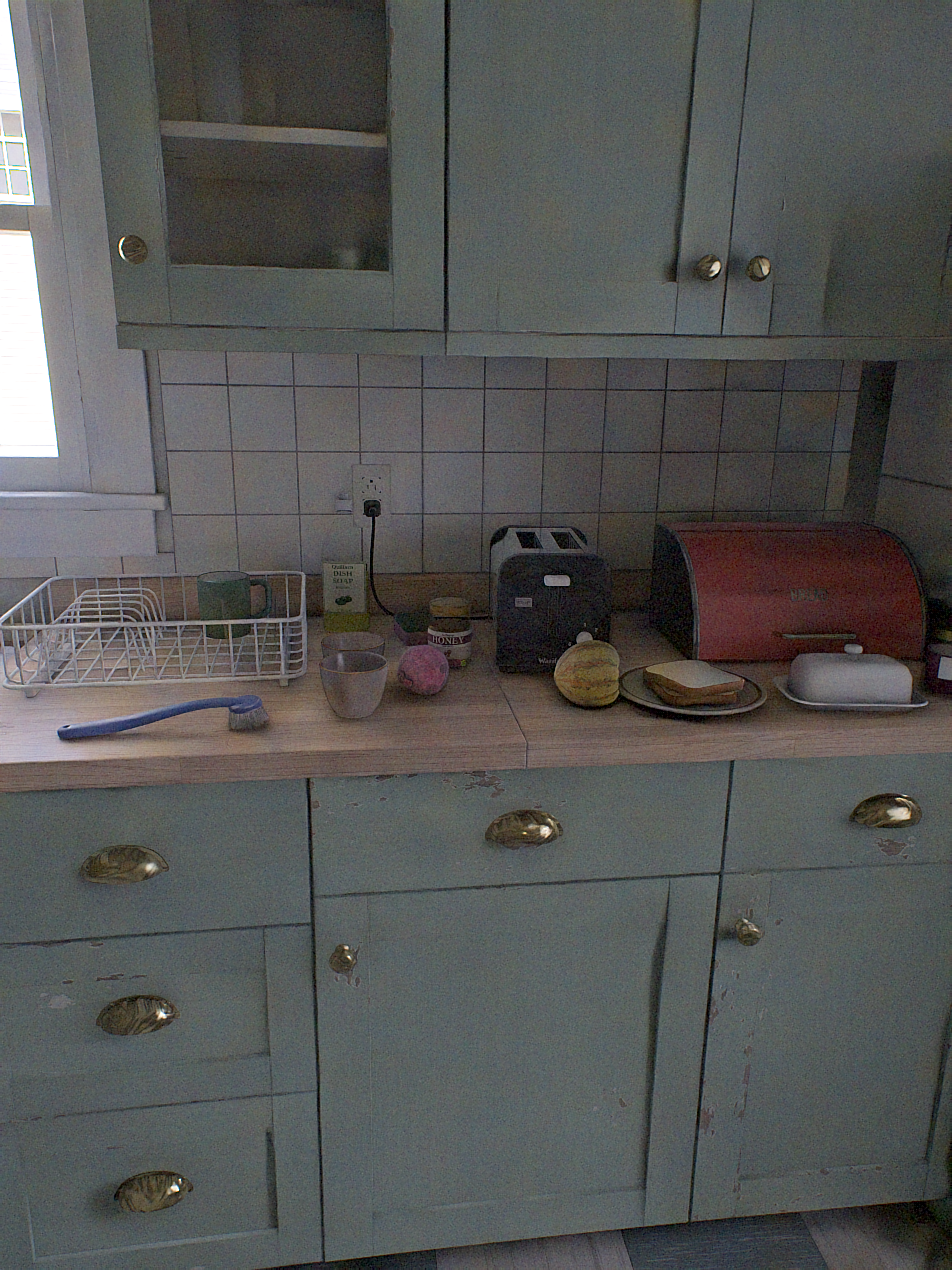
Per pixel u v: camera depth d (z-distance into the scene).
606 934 1.262
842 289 1.336
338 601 1.560
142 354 1.529
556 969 1.268
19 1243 1.268
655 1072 1.329
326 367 1.582
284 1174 1.294
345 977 1.218
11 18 1.453
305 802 1.140
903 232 1.332
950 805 1.264
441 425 1.634
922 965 1.346
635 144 1.253
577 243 1.278
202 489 1.613
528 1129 1.338
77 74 1.409
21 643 1.524
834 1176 1.428
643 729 1.181
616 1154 1.372
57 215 1.473
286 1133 1.276
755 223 1.294
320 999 1.223
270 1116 1.265
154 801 1.114
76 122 1.426
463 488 1.671
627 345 1.318
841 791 1.236
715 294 1.314
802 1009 1.341
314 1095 1.264
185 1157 1.274
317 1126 1.280
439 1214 1.351
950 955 1.347
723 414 1.695
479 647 1.517
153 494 1.591
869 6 1.244
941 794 1.257
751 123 1.257
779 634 1.423
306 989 1.216
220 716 1.205
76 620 1.480
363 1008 1.236
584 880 1.231
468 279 1.265
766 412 1.704
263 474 1.619
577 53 1.213
